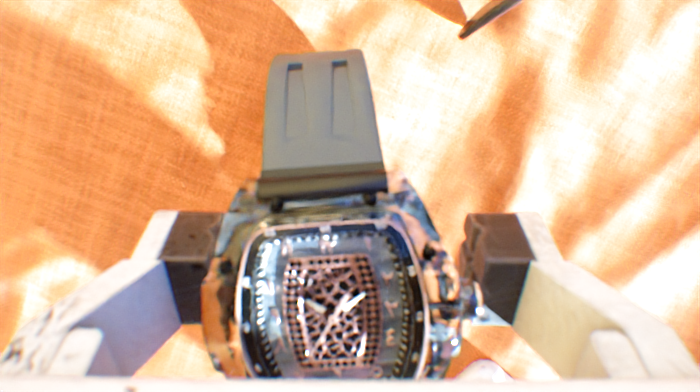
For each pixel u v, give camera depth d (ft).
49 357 0.234
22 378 0.200
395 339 0.302
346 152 0.298
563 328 0.286
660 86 0.429
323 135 0.302
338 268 0.288
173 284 0.310
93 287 0.275
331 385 0.198
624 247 0.467
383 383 0.200
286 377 0.308
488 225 0.324
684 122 0.437
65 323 0.251
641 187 0.452
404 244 0.279
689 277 0.475
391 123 0.437
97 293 0.271
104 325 0.270
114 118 0.435
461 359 0.496
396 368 0.305
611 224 0.461
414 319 0.286
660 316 0.485
